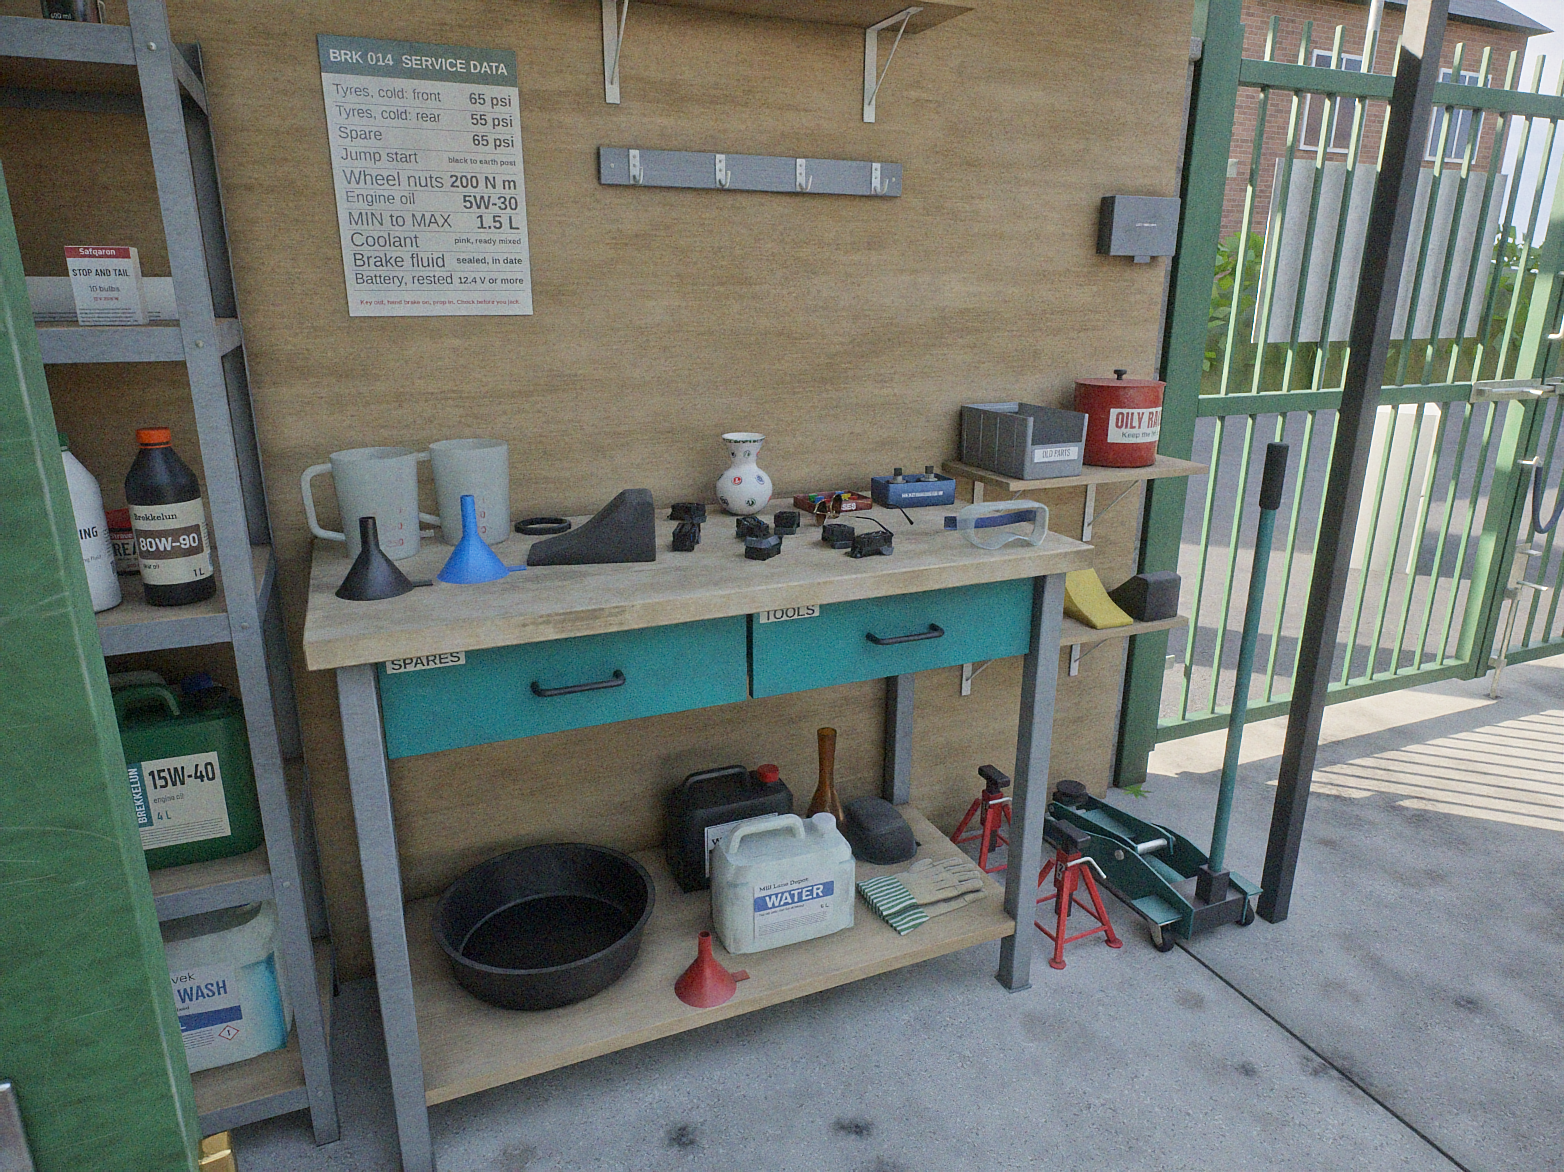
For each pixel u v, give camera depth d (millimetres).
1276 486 1786
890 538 1599
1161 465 2131
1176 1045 1788
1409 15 1653
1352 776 2773
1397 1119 1636
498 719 1386
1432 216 2676
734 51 1760
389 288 1642
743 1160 1551
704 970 1668
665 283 1822
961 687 2353
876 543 1587
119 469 1563
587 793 2039
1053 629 1715
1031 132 2033
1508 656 3348
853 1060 1751
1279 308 2594
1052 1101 1665
